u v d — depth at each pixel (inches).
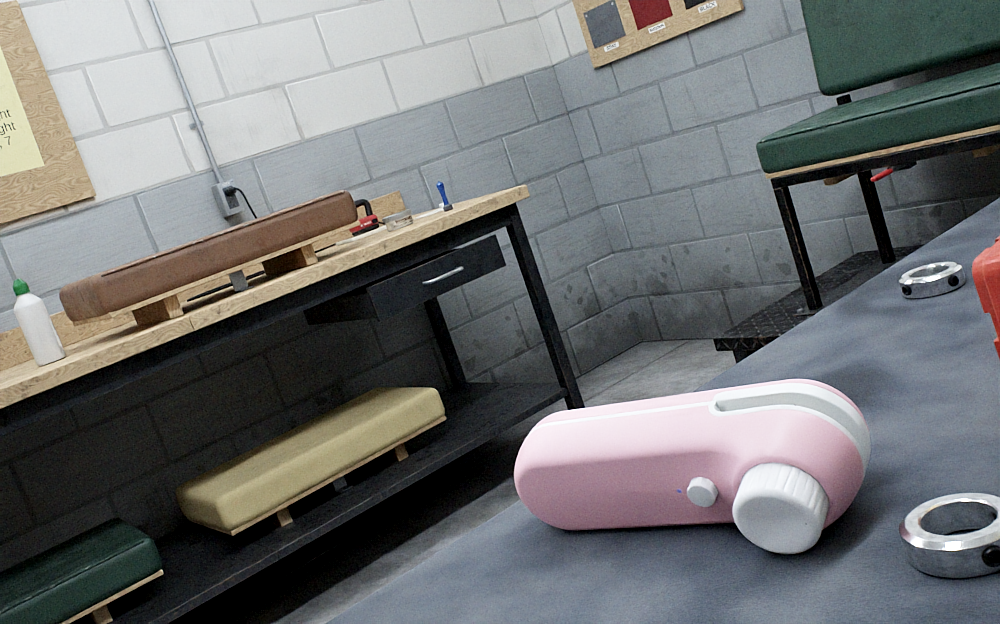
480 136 149.00
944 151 86.71
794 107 125.97
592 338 159.14
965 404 14.46
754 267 140.68
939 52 97.09
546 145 156.29
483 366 146.59
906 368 16.67
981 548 10.13
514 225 116.89
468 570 14.72
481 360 146.45
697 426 12.76
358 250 103.02
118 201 117.84
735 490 12.30
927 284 20.01
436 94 144.95
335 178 134.54
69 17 115.99
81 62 116.43
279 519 104.54
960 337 17.24
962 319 18.12
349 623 14.33
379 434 110.11
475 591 13.94
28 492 110.12
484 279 147.74
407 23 142.84
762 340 101.87
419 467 108.78
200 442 121.57
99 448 114.74
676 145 143.75
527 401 120.15
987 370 15.41
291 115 131.40
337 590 105.73
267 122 129.37
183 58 123.50
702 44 133.58
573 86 155.93
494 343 148.02
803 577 11.36
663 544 13.38
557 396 119.43
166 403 119.51
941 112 85.44
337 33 136.18
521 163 153.16
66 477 112.48
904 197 118.57
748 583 11.64
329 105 134.75
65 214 114.34
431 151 143.82
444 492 125.00
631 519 13.87
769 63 126.46
